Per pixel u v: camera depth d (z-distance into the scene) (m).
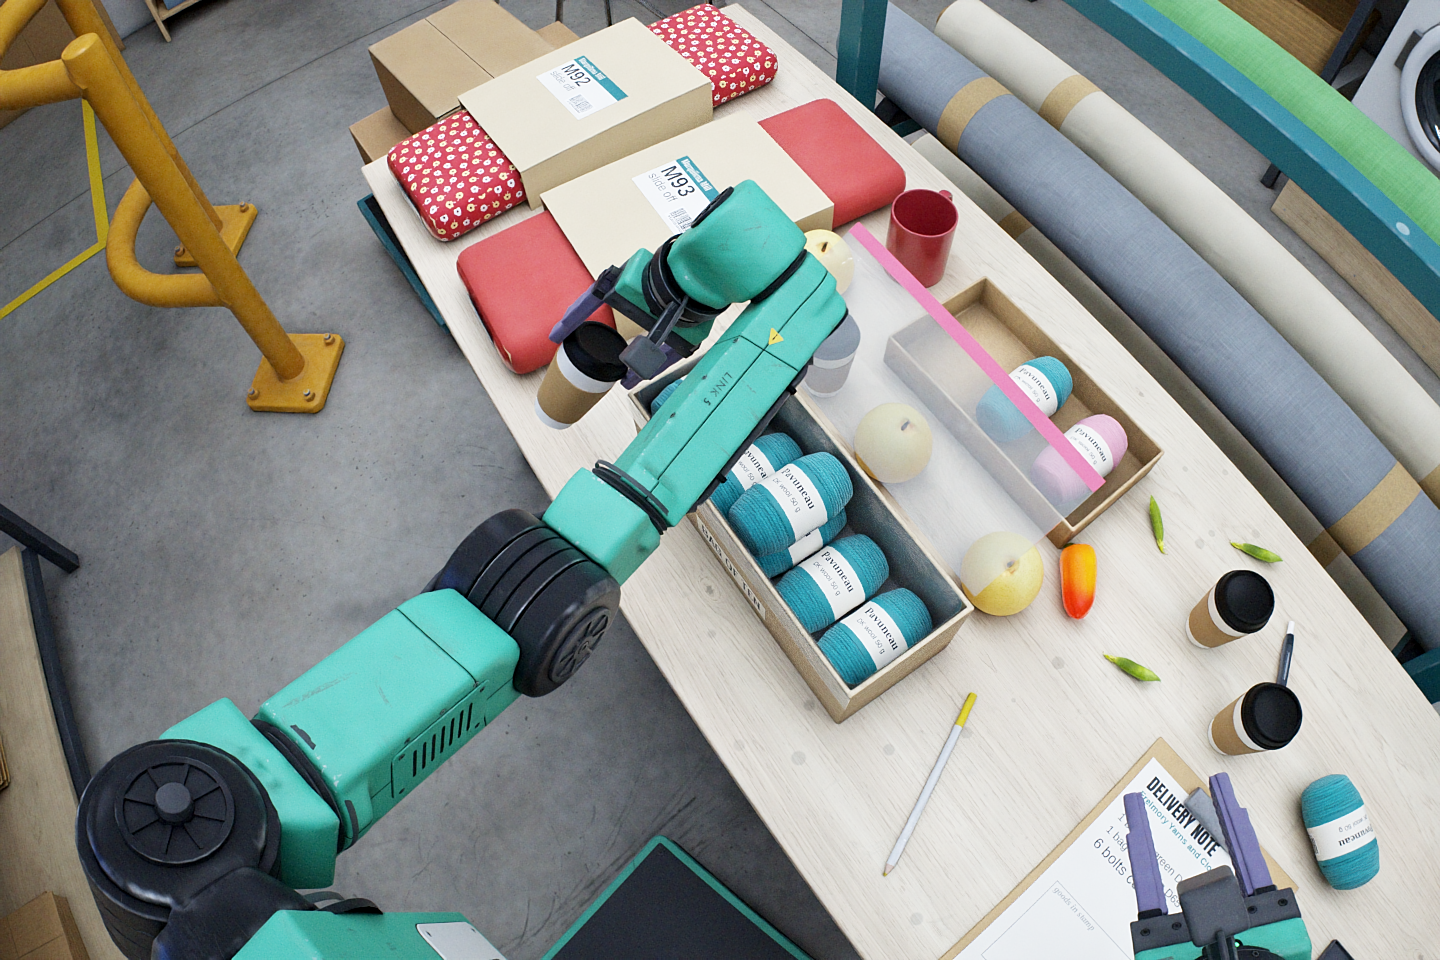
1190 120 2.564
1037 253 1.615
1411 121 1.797
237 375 2.084
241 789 0.324
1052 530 0.894
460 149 1.093
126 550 1.851
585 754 1.672
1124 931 0.722
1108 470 0.899
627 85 1.135
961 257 1.088
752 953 1.290
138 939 0.278
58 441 1.994
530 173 1.070
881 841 0.772
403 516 1.903
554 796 1.632
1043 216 1.231
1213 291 1.091
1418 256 0.648
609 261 0.986
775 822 0.781
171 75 2.744
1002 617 0.872
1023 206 1.259
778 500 0.783
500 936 1.503
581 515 0.525
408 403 2.040
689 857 1.364
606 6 2.145
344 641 1.766
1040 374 0.924
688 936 1.301
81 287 2.251
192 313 2.185
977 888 0.750
